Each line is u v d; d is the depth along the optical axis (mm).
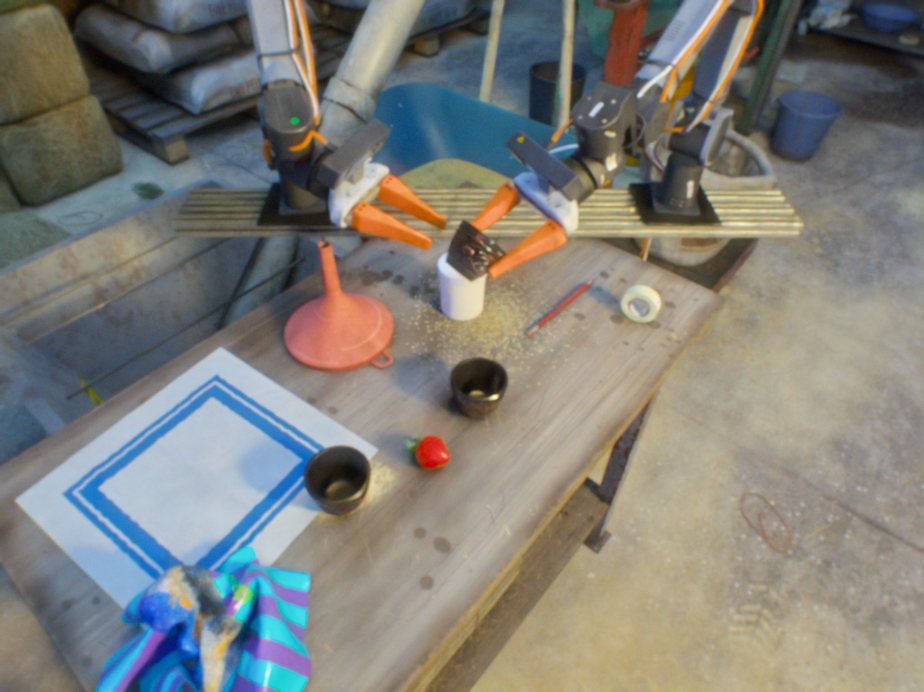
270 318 926
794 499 1619
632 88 791
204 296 1617
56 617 608
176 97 2890
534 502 710
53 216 2515
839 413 1829
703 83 945
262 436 768
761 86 2936
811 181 2797
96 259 1421
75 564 648
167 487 715
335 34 3702
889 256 2395
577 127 728
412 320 927
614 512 1586
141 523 680
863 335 2072
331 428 780
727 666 1323
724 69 918
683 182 1040
